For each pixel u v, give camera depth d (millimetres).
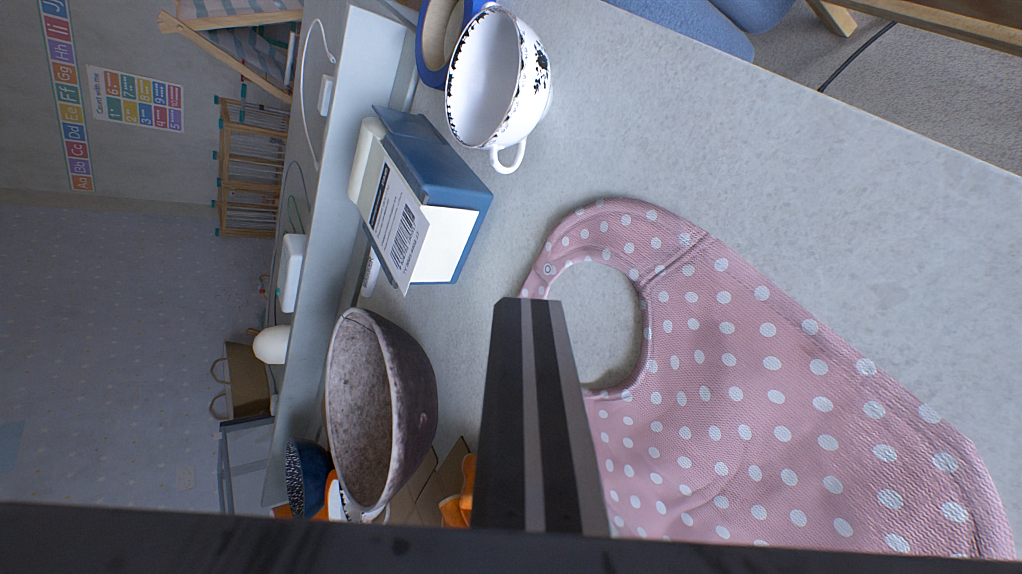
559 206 320
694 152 236
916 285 167
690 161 238
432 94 470
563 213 317
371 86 538
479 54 332
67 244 3423
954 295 159
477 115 349
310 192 896
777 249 205
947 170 159
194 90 3797
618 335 280
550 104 323
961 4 176
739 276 216
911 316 168
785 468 201
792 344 199
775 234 205
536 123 305
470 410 424
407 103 528
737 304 217
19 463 2265
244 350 2897
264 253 4272
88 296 3153
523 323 82
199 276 3716
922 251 165
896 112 713
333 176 592
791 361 198
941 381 162
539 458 51
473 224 379
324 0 782
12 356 2643
